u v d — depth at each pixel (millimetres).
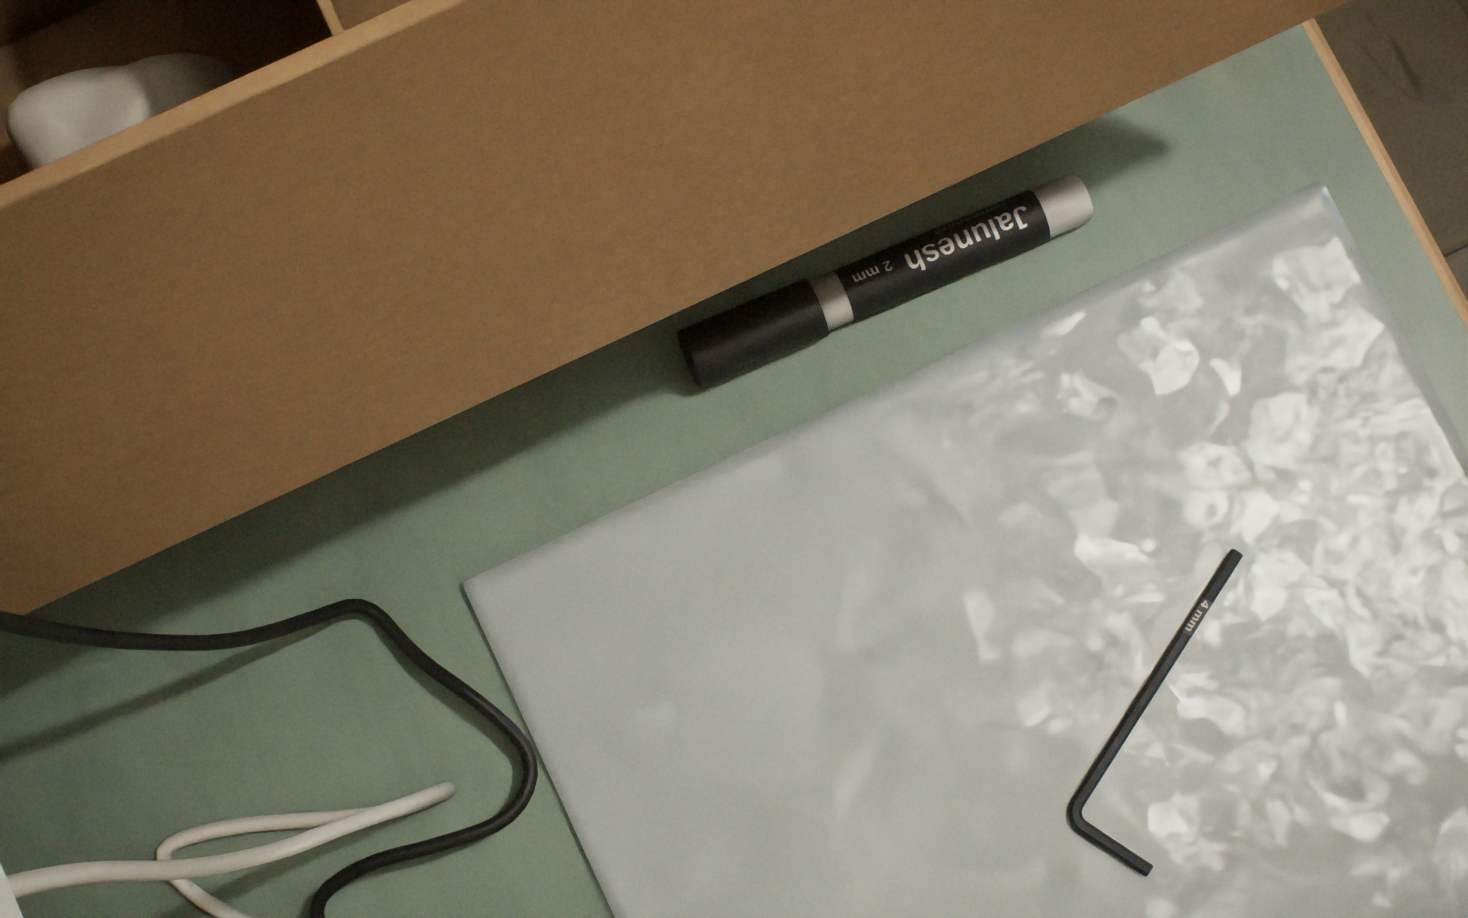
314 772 695
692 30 475
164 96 647
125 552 563
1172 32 566
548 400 713
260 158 449
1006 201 710
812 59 505
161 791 694
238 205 459
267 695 699
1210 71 730
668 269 559
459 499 708
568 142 492
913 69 528
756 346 698
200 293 480
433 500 708
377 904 688
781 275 719
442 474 709
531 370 573
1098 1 537
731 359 698
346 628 702
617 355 715
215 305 487
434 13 434
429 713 698
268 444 548
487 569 705
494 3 439
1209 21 570
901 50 518
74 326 471
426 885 689
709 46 483
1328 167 724
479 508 708
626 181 515
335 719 697
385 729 697
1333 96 728
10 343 466
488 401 713
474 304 533
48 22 721
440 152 474
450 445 711
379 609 697
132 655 701
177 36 722
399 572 705
